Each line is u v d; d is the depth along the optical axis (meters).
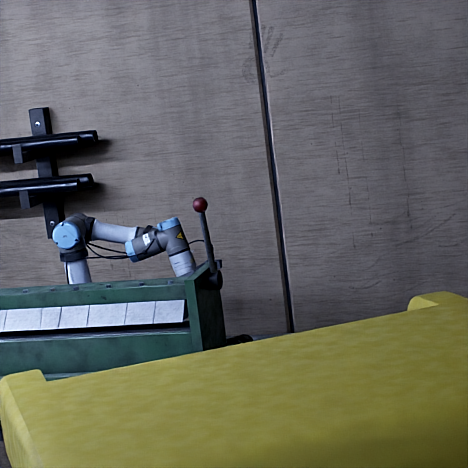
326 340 1.905
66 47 3.779
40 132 3.804
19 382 1.887
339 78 3.582
